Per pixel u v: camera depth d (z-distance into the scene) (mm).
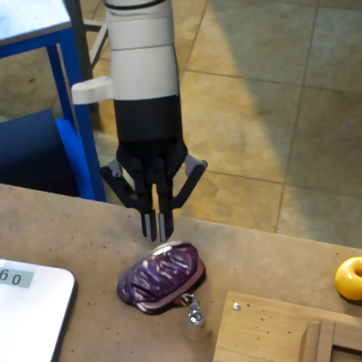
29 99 2083
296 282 703
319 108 1975
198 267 705
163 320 689
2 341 669
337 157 1866
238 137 1933
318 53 2108
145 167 639
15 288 702
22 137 1562
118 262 733
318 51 2113
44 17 1034
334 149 1883
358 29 2158
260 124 1956
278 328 655
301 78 2050
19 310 687
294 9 2236
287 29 2182
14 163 1518
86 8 2317
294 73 2065
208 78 2079
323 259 716
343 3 2235
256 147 1907
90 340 682
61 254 744
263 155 1889
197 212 1793
